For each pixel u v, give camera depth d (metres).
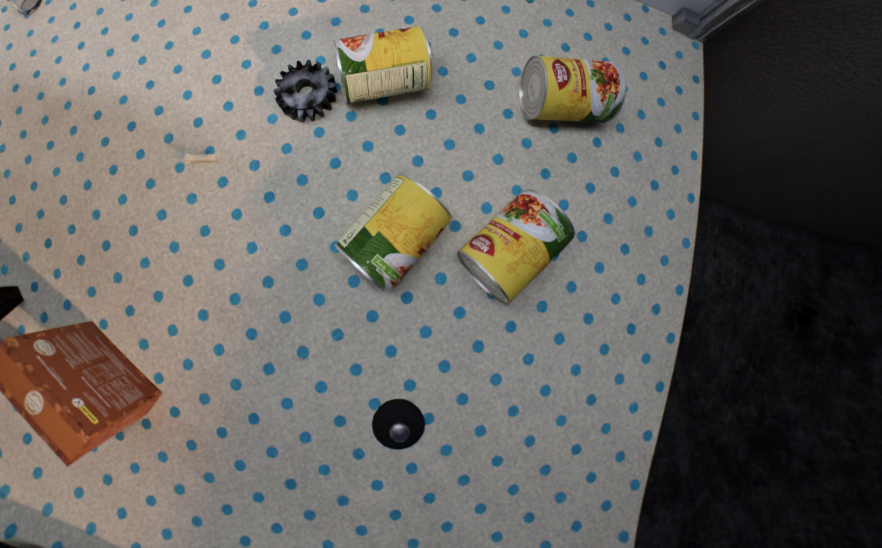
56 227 0.420
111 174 0.435
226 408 0.377
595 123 0.449
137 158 0.440
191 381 0.383
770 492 0.979
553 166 0.437
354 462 0.364
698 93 0.460
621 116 0.451
